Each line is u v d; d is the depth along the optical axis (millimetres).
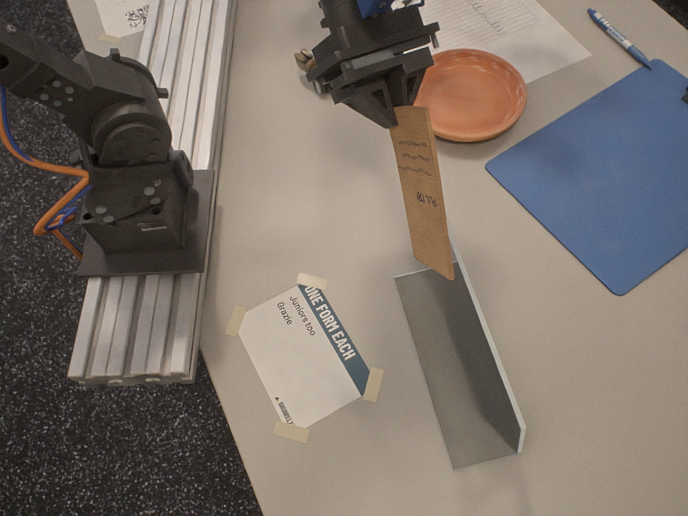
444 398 575
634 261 635
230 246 674
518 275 637
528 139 725
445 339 605
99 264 617
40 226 521
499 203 684
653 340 593
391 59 462
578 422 557
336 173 718
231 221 691
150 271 610
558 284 629
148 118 487
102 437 1307
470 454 548
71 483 1261
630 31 814
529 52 803
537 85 773
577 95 761
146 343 576
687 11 1877
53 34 1989
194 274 612
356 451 555
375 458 551
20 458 1293
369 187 705
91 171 486
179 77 758
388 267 650
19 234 1589
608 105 746
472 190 695
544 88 769
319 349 607
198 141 711
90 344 583
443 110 747
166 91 554
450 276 498
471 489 533
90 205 529
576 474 535
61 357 1406
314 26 852
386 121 497
